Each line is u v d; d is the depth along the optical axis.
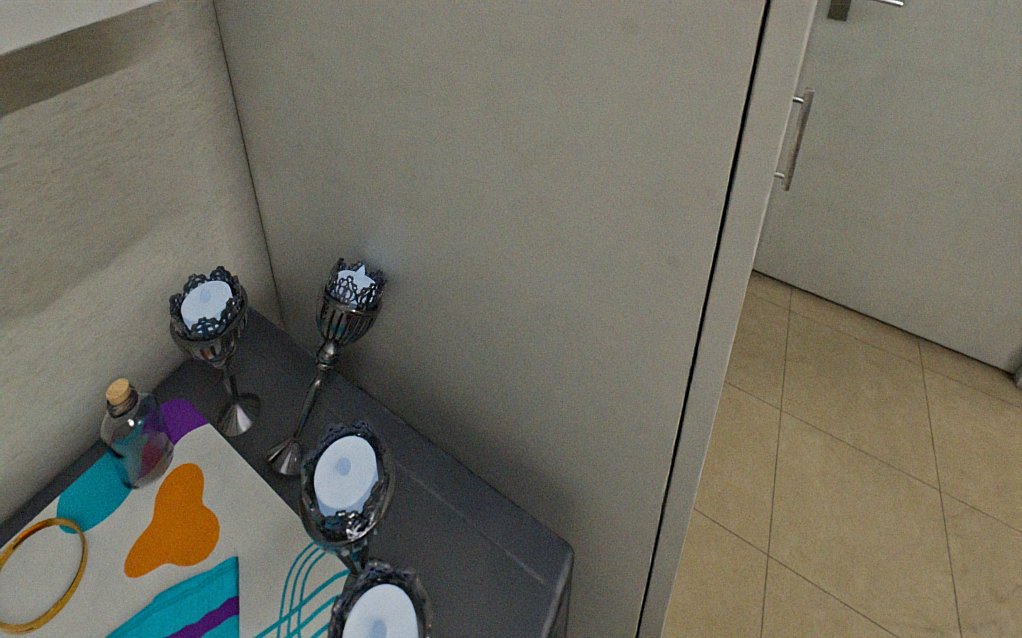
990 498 1.219
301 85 0.474
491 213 0.396
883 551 1.137
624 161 0.318
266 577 0.393
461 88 0.370
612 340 0.372
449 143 0.395
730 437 1.336
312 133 0.490
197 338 0.420
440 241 0.441
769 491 1.235
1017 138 1.286
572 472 0.449
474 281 0.434
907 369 1.485
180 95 0.499
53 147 0.416
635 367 0.369
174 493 0.440
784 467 1.277
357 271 0.484
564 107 0.328
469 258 0.428
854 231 1.564
